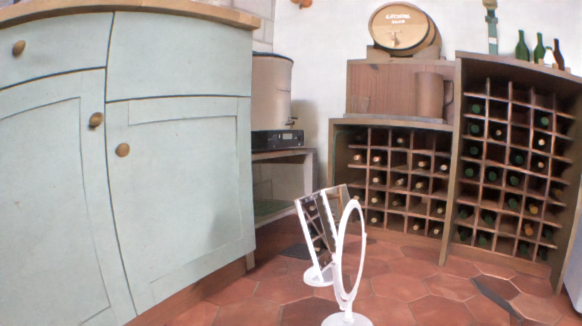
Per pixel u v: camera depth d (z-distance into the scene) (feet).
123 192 1.821
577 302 2.803
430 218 4.323
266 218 3.959
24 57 0.607
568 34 2.547
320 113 5.236
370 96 3.855
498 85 3.608
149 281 2.288
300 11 4.262
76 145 1.345
